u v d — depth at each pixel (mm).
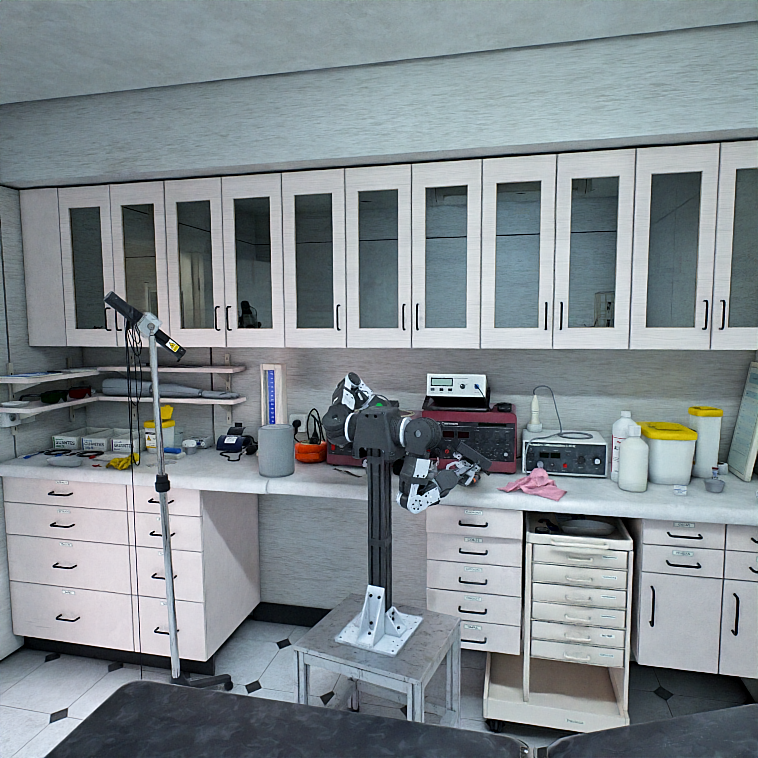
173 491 2396
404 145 2129
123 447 2757
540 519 2261
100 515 2490
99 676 2510
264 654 2668
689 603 1974
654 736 1029
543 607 2078
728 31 1860
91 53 1986
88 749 1107
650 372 2438
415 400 2681
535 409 2463
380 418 1843
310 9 1713
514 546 2093
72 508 2520
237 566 2707
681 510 1919
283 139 2232
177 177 2473
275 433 2283
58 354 2907
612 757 1016
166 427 2710
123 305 2026
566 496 2037
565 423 2537
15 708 2305
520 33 1865
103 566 2511
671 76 1910
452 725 2031
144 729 1159
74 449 2822
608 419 2495
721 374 2377
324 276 2703
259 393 2857
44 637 2622
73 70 2119
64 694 2390
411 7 1706
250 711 1213
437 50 1979
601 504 1978
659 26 1825
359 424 1878
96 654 2637
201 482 2304
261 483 2251
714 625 1962
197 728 1161
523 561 2470
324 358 2763
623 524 2153
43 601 2604
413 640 1921
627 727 1076
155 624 2479
